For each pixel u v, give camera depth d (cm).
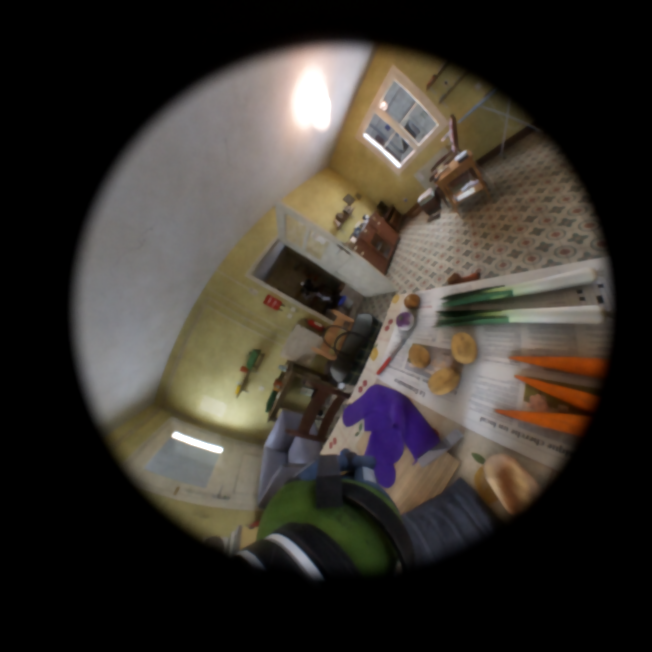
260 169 102.2
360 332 85.0
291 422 116.6
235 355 152.3
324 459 6.0
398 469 19.5
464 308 29.0
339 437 39.9
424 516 9.4
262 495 51.8
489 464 8.7
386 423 29.6
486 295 22.9
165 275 73.8
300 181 193.1
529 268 48.3
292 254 418.5
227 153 59.5
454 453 14.6
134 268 44.6
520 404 10.9
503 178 74.8
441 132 101.8
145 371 73.7
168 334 100.2
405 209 266.5
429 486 13.2
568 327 8.4
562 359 7.7
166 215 50.7
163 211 47.1
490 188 90.0
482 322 22.3
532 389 10.4
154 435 60.2
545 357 10.0
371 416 35.2
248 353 160.6
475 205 106.1
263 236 175.0
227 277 152.3
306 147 130.0
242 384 141.1
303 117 81.3
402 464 19.8
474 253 92.5
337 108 97.6
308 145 129.3
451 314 30.9
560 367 7.7
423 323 39.3
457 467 12.5
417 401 27.5
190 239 83.0
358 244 198.2
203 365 130.7
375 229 219.1
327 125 117.7
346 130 150.2
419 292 47.6
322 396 59.3
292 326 190.7
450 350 27.5
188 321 125.7
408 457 20.0
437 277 124.1
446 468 13.6
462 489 9.3
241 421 143.6
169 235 61.2
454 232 125.1
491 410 14.2
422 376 30.4
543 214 40.6
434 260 138.8
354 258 155.2
